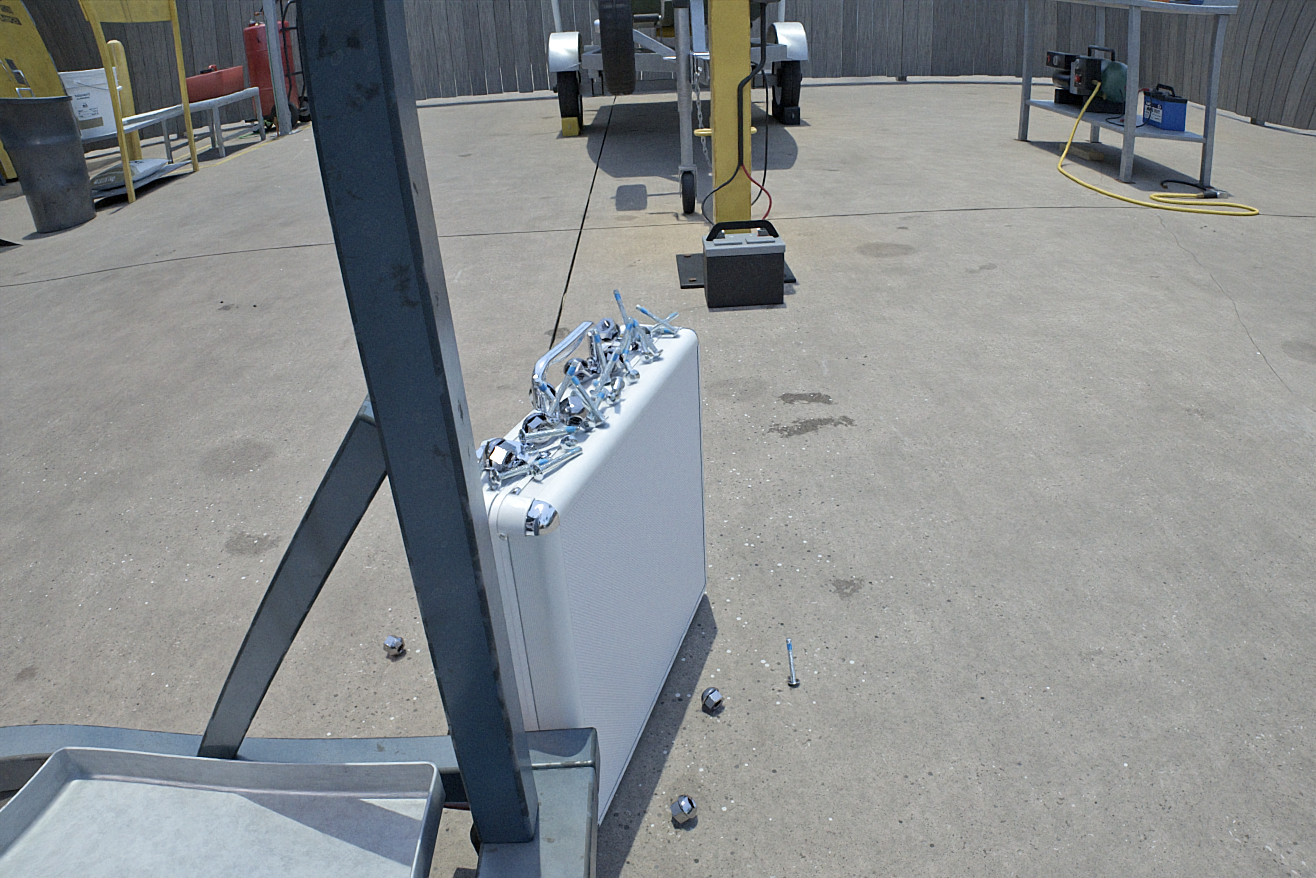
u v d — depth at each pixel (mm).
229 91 5706
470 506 448
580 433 691
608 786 771
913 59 7719
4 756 631
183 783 606
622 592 753
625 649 778
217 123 5444
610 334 838
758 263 2059
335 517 481
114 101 4041
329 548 494
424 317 394
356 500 475
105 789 594
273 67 6174
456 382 433
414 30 7424
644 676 845
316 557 497
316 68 341
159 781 605
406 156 365
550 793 612
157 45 7241
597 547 681
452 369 427
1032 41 4137
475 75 7640
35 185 3748
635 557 778
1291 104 5481
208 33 7251
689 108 2913
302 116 7159
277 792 607
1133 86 3194
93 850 544
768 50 4049
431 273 397
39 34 6709
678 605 944
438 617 477
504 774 538
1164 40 7001
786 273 2308
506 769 536
